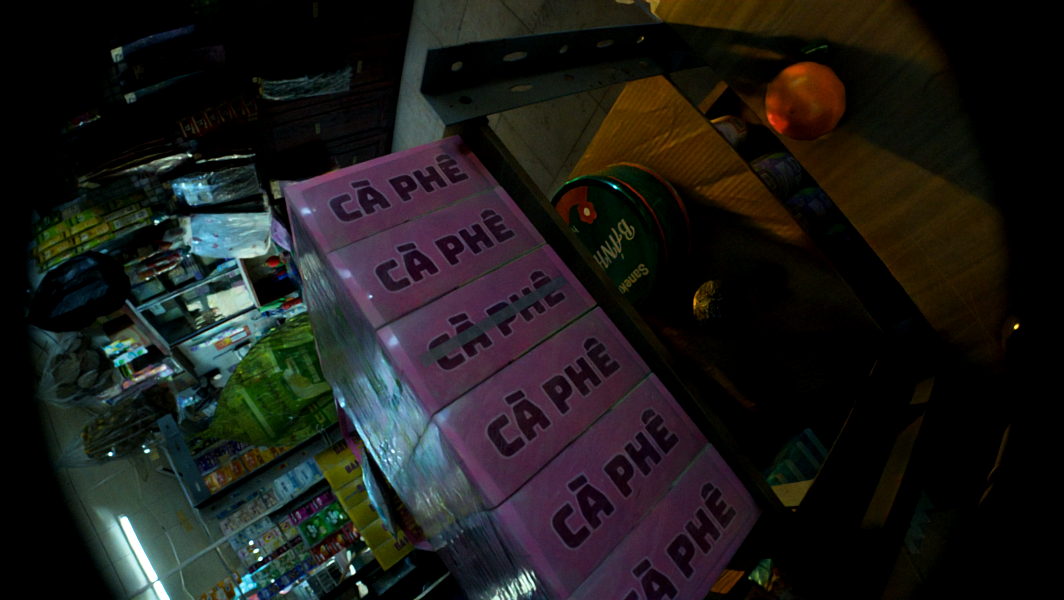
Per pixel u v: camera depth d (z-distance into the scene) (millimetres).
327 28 2051
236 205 2480
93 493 2540
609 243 556
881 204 368
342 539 1847
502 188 352
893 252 376
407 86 2696
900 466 291
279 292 4155
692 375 652
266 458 1875
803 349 498
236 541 2159
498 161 343
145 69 1575
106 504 2658
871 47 318
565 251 330
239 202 2499
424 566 1042
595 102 1719
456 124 363
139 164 1784
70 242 1722
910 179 340
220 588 2387
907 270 373
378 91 2623
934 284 358
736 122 712
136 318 2957
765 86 401
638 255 529
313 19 1956
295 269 3631
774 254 477
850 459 317
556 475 256
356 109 2637
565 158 1976
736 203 486
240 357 4973
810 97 324
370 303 270
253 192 2473
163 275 3184
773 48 379
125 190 2003
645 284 541
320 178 302
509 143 2218
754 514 285
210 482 2232
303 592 6467
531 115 2014
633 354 317
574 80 404
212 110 1870
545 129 1988
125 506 2970
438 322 278
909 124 323
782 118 348
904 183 346
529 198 335
